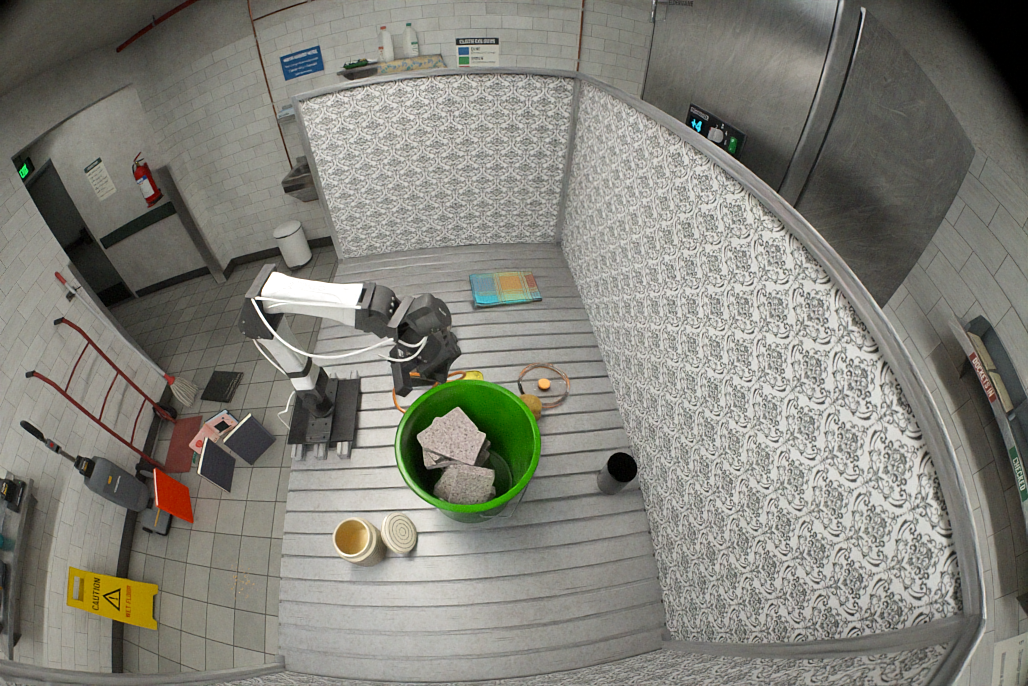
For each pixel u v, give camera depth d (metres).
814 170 0.377
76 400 1.179
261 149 1.963
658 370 0.725
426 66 1.447
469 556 0.789
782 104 0.338
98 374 1.356
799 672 0.225
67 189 1.423
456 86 0.818
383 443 0.928
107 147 1.357
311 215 2.576
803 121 0.312
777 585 0.354
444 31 1.433
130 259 2.407
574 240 1.179
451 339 0.723
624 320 0.873
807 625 0.278
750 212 0.364
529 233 1.338
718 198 0.424
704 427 0.566
